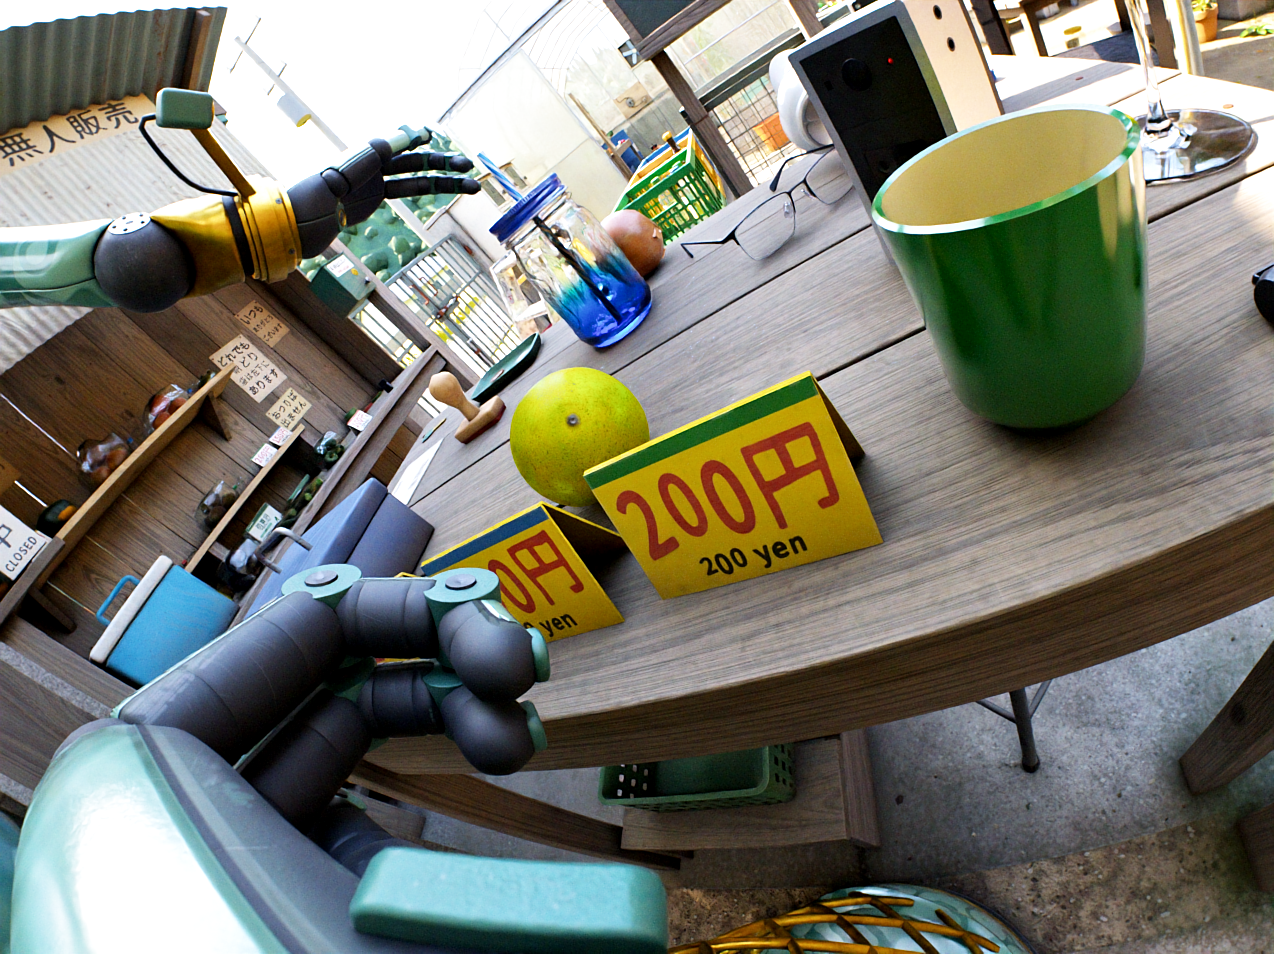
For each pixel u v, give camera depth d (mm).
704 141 1204
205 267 220
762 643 151
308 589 70
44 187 793
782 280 305
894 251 113
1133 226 76
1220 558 89
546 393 226
